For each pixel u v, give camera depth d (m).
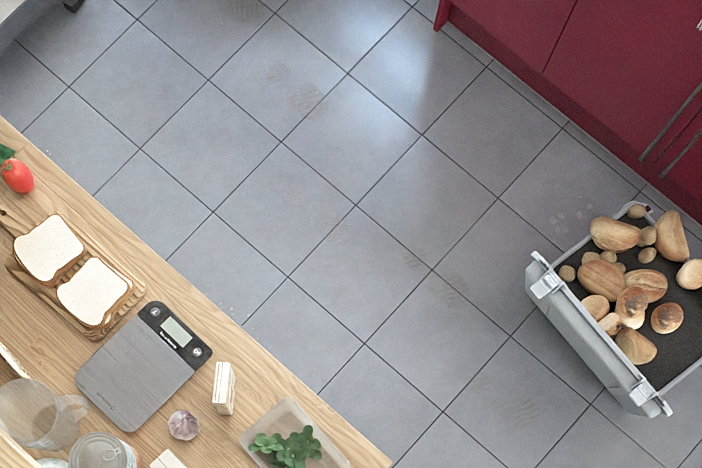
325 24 2.428
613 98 2.107
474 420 2.257
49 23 2.429
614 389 1.898
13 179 1.324
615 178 2.358
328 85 2.400
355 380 2.273
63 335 1.352
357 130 2.380
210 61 2.411
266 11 2.434
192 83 2.401
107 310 1.317
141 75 2.405
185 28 2.426
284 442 1.311
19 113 2.387
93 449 1.209
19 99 2.394
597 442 2.248
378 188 2.354
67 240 1.334
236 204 2.347
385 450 2.245
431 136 2.377
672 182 2.274
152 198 2.350
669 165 2.099
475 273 2.318
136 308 1.359
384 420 2.257
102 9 2.435
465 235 2.334
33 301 1.361
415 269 2.319
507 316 2.300
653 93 1.994
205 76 2.405
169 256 2.327
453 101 2.394
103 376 1.321
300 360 2.281
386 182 2.357
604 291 2.077
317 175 2.360
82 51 2.416
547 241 2.331
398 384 2.272
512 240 2.332
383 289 2.311
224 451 1.325
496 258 2.324
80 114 2.387
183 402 1.336
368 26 2.427
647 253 2.117
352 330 2.294
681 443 2.248
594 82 2.111
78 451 1.209
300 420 1.332
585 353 1.929
